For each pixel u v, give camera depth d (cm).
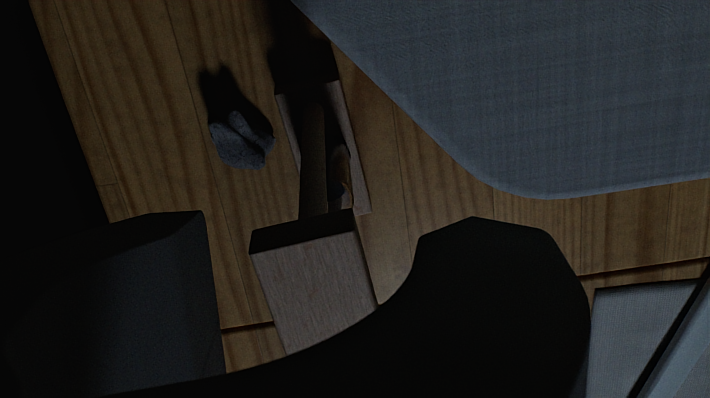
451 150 24.3
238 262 29.6
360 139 27.3
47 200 120.9
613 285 31.6
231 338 31.5
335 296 16.1
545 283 9.3
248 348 31.9
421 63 22.6
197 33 24.9
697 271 31.6
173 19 24.6
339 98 25.2
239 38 25.0
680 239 30.6
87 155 26.8
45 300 9.2
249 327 31.4
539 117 23.8
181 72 25.5
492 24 22.1
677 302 32.2
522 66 22.9
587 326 8.4
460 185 28.6
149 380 11.9
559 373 7.1
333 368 7.2
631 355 33.6
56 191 120.2
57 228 123.6
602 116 23.9
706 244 30.9
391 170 28.0
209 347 14.6
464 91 23.1
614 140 24.4
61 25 24.4
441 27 22.0
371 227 29.2
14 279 9.7
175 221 13.2
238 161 26.2
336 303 16.2
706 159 25.0
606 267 31.1
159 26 24.7
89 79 25.4
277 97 25.0
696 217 30.2
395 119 27.0
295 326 16.4
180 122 26.4
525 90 23.3
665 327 32.9
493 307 8.4
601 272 31.4
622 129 24.2
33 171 118.1
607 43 22.7
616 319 32.5
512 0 21.8
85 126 26.2
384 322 8.0
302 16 24.8
